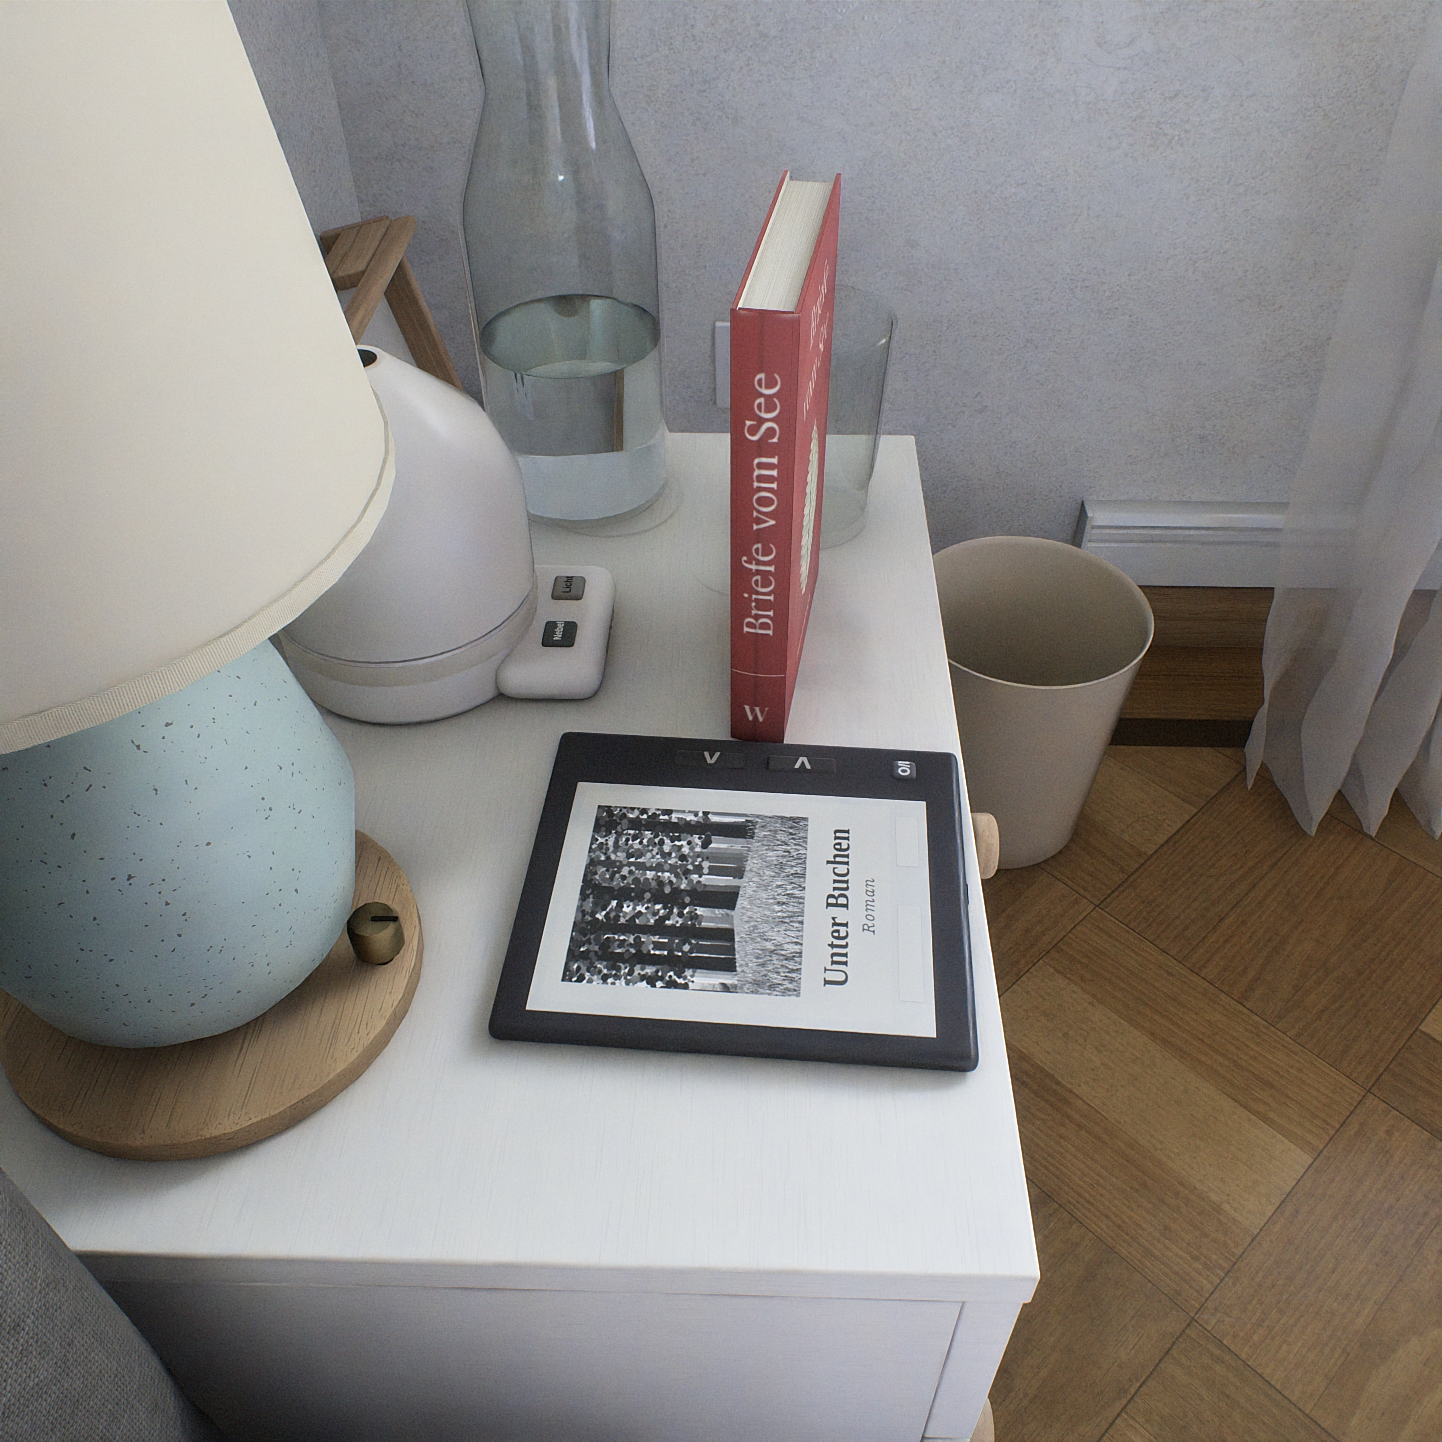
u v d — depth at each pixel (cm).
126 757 31.6
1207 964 108.1
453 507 47.4
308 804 35.9
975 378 119.2
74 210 20.9
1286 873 115.3
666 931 43.9
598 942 43.5
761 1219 37.4
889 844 46.7
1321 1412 82.6
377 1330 40.1
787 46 100.0
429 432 47.1
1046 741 102.4
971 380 119.4
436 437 47.2
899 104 102.8
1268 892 113.7
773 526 44.4
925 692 54.1
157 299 22.5
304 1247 36.8
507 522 49.6
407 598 48.1
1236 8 97.4
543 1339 40.2
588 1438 46.5
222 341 23.9
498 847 47.9
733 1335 39.5
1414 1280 88.8
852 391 120.5
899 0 97.6
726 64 101.1
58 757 31.1
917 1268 36.3
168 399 23.2
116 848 31.8
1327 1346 85.6
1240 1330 86.3
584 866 46.0
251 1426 46.6
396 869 45.2
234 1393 44.3
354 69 102.1
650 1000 41.8
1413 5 96.9
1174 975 107.3
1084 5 97.5
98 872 31.9
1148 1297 87.9
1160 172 105.9
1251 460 124.4
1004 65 100.6
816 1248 36.7
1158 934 110.4
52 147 20.3
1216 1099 98.9
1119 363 117.8
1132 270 111.7
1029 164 105.7
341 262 94.0
